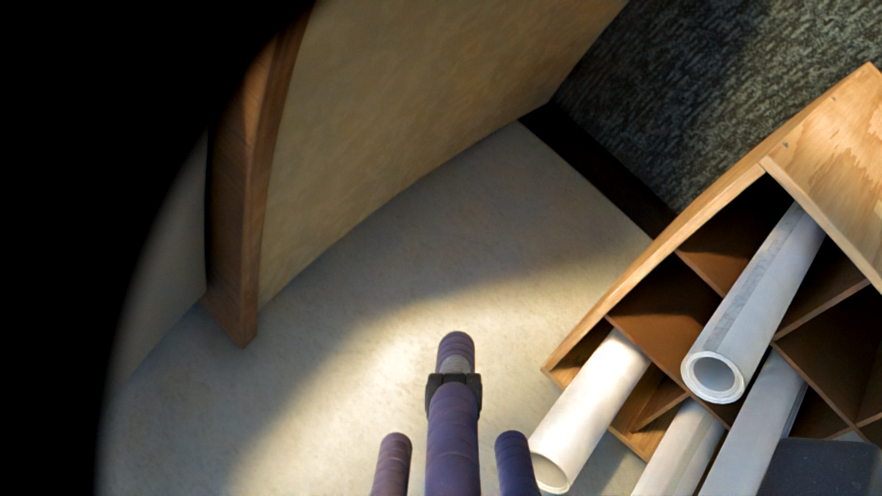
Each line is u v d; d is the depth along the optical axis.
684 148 0.941
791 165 0.459
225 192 0.284
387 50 0.318
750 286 0.471
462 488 0.124
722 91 0.838
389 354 0.633
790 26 0.720
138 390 0.371
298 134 0.303
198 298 0.374
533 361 0.780
